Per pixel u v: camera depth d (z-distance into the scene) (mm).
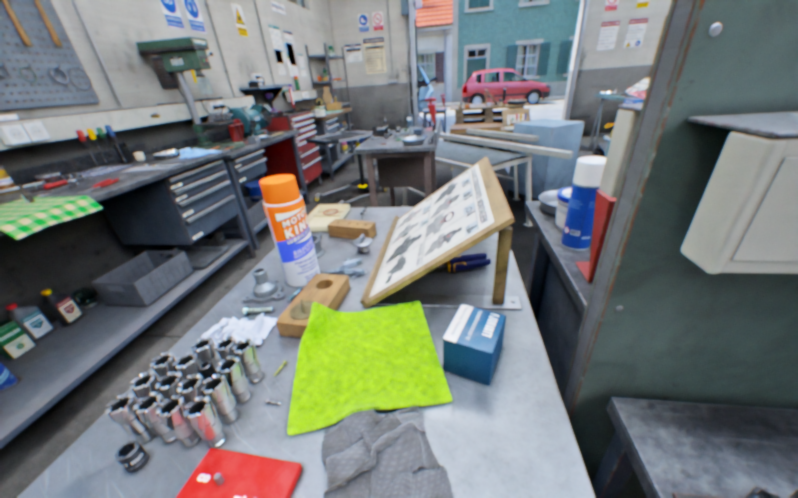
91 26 2062
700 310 414
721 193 270
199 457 411
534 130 3165
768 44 276
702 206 291
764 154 234
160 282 1998
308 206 3836
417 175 2384
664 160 332
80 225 2011
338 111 4862
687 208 353
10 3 1683
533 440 402
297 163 3670
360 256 856
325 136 3792
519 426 419
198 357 491
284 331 594
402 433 390
